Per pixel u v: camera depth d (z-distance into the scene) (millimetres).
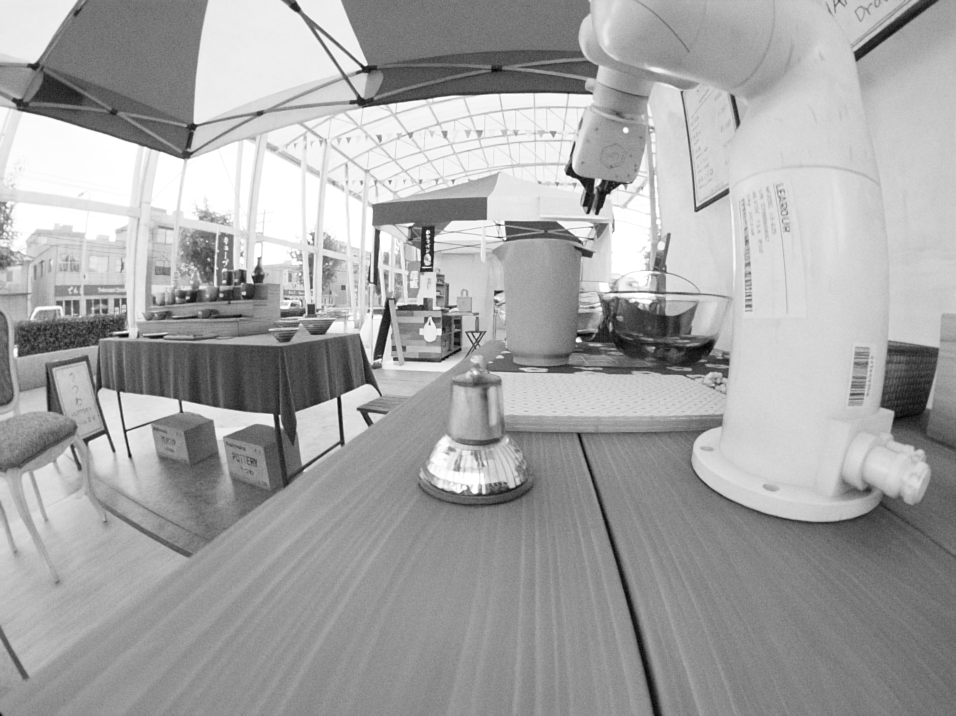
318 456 1520
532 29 1443
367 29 1423
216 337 1391
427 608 90
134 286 4338
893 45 180
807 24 91
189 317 1540
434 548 121
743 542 109
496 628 83
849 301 108
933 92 146
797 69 111
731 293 965
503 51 1600
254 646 63
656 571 103
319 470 179
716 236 1029
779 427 134
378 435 239
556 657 72
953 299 218
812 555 89
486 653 74
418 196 4944
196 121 1834
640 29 126
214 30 1184
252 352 1155
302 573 98
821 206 111
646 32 126
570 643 76
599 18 141
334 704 52
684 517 135
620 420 249
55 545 552
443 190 5220
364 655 69
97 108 979
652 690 59
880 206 100
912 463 74
